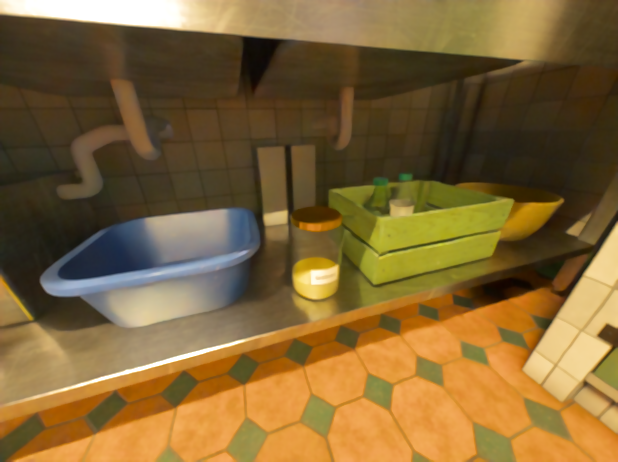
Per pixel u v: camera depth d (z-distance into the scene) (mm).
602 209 584
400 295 441
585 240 621
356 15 207
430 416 415
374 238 441
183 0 169
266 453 373
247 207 880
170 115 686
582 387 417
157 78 380
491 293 718
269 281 495
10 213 390
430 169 1080
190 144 734
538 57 286
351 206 514
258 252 618
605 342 363
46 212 461
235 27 184
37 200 445
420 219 429
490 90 959
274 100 756
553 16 269
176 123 699
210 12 176
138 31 210
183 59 290
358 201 666
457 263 526
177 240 568
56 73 334
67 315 416
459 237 627
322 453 371
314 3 194
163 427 410
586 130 716
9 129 594
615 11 293
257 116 760
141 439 395
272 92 539
